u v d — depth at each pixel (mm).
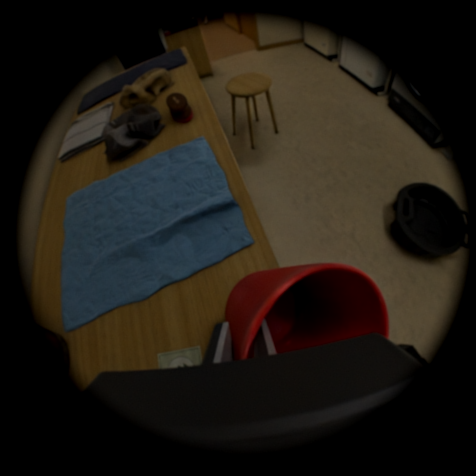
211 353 82
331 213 1237
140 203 453
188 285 355
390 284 1009
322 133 1536
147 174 489
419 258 1034
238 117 1776
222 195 404
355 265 1083
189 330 322
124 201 462
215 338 97
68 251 429
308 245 1175
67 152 589
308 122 1613
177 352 309
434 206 1107
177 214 418
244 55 2363
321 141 1501
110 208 463
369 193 1253
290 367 50
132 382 51
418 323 902
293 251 1174
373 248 1104
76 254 423
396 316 939
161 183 466
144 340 325
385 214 1176
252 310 102
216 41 2786
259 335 93
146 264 380
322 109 1662
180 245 388
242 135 1661
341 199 1266
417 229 1093
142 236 405
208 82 2162
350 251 1120
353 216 1205
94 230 443
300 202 1304
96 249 419
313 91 1796
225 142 495
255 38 2255
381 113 1550
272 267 345
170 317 336
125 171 507
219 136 509
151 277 370
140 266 382
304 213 1266
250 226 385
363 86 1746
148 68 788
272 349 78
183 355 306
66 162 599
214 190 430
